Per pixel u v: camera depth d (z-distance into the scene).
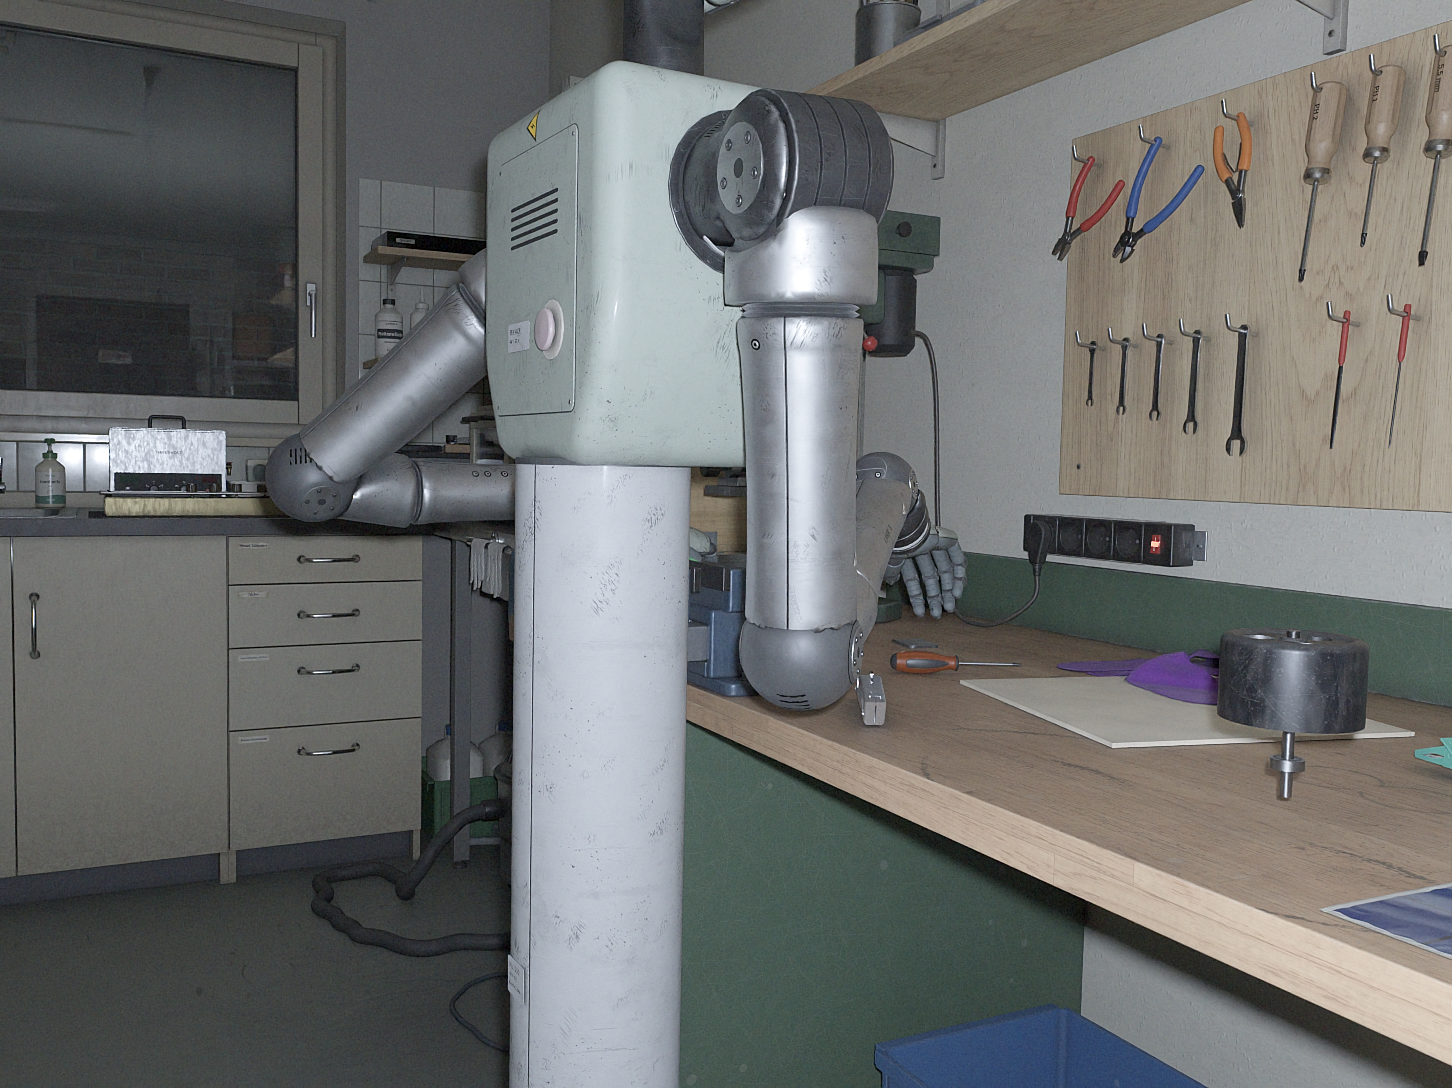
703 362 0.966
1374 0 1.368
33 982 2.423
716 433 1.003
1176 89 1.617
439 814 3.339
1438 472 1.286
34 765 2.783
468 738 3.131
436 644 3.755
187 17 3.457
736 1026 1.518
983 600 1.950
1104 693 1.295
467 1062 2.140
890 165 0.861
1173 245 1.596
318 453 1.272
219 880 3.013
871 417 2.255
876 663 1.488
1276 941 0.666
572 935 1.024
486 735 3.845
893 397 2.193
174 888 2.960
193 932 2.692
